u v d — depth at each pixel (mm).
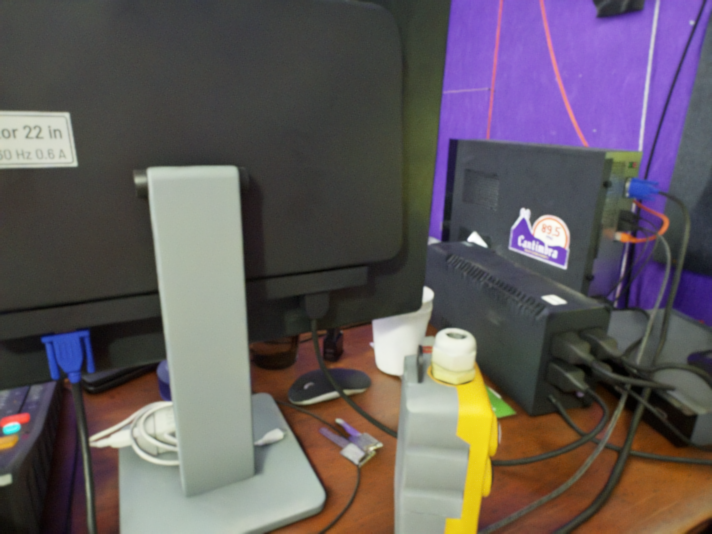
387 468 463
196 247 350
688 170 877
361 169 423
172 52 328
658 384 447
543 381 532
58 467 454
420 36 436
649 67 932
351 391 575
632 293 1030
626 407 571
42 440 428
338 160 410
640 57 955
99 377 572
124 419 527
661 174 945
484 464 338
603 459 482
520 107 1251
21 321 340
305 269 431
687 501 431
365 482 444
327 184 413
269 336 468
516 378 564
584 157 749
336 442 492
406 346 606
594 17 1033
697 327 692
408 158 473
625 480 454
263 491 417
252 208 390
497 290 594
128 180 342
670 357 601
